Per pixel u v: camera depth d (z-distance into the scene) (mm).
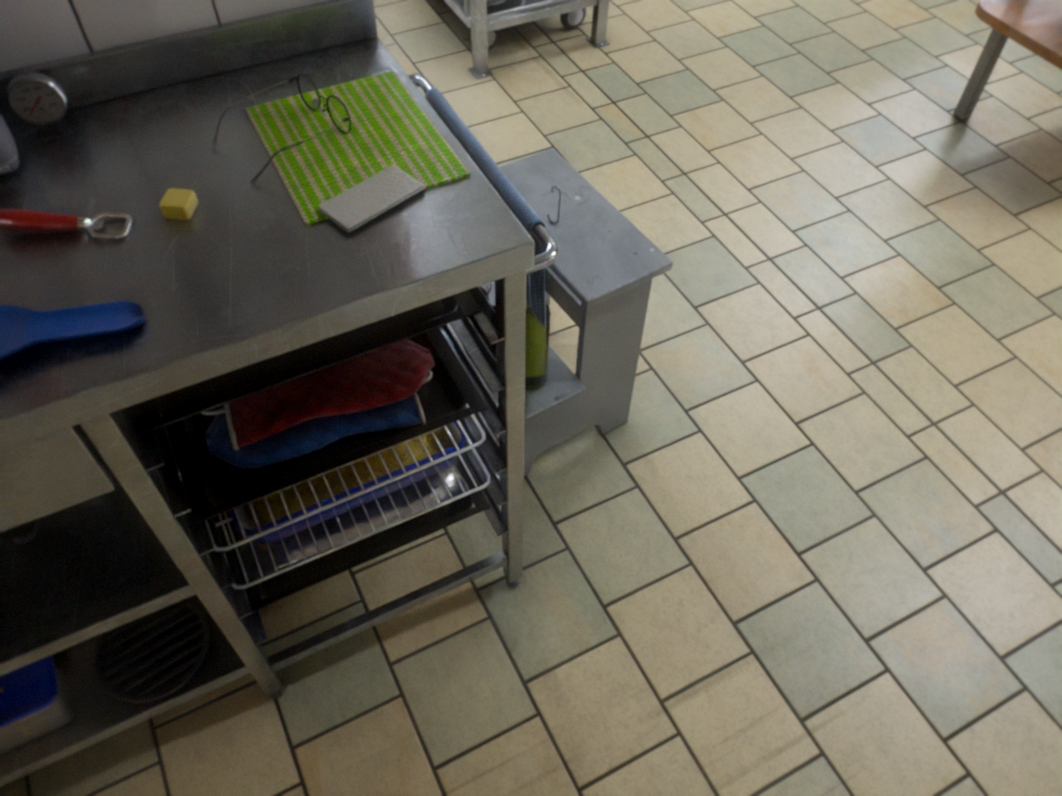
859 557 1706
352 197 963
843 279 2212
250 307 865
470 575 1529
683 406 1939
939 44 2961
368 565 1675
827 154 2548
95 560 1155
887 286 2197
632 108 2678
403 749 1458
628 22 3012
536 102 2688
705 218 2352
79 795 1403
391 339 1059
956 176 2494
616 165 2493
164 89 1107
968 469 1845
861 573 1684
